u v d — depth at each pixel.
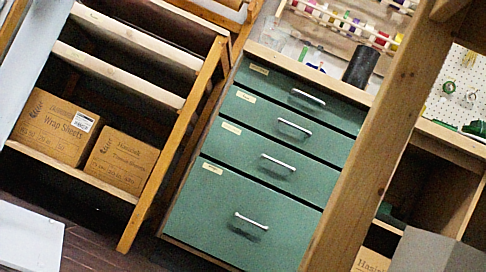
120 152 2.184
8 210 1.871
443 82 2.737
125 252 2.061
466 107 2.728
